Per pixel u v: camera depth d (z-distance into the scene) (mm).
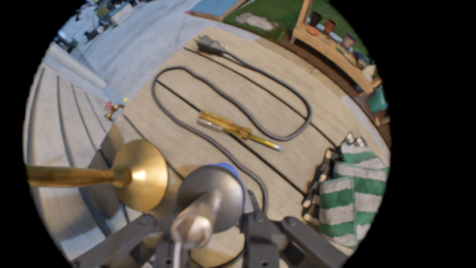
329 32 744
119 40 1771
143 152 185
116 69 1539
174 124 201
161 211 178
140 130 212
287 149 164
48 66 333
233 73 201
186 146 191
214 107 195
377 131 735
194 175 52
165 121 205
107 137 225
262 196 159
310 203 134
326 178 130
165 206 179
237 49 211
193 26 1430
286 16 1179
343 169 108
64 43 2371
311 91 172
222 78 203
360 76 660
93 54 1939
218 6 1289
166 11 1704
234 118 186
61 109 314
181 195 52
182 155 189
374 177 71
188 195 51
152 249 59
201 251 156
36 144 145
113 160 212
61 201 137
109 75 1548
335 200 100
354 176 94
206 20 1422
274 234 54
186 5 1643
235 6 1282
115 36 1877
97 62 1771
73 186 81
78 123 360
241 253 141
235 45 214
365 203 68
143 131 210
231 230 156
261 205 156
